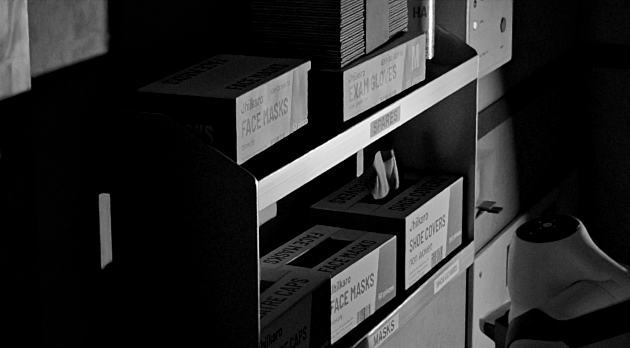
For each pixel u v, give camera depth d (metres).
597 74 3.157
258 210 1.506
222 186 1.511
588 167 3.206
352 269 1.808
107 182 1.559
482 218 2.670
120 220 1.563
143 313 1.577
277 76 1.603
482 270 2.656
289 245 1.874
